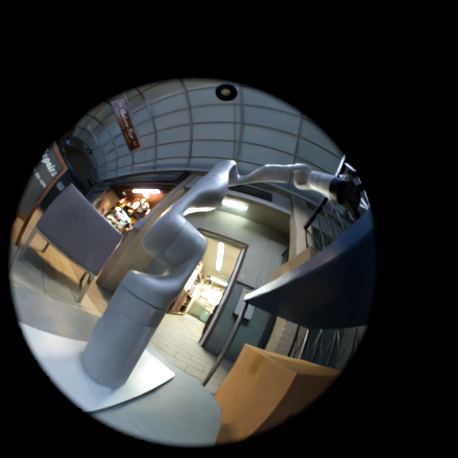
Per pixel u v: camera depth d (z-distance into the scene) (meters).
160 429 0.052
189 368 0.758
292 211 1.598
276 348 0.768
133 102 1.066
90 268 0.725
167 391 0.156
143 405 0.092
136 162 3.231
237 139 1.729
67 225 0.528
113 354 0.109
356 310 0.102
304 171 0.218
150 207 3.776
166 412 0.094
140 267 2.163
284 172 0.266
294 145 1.154
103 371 0.094
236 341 1.539
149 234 0.169
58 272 0.715
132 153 2.977
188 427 0.068
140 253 2.028
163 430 0.051
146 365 0.211
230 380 0.295
